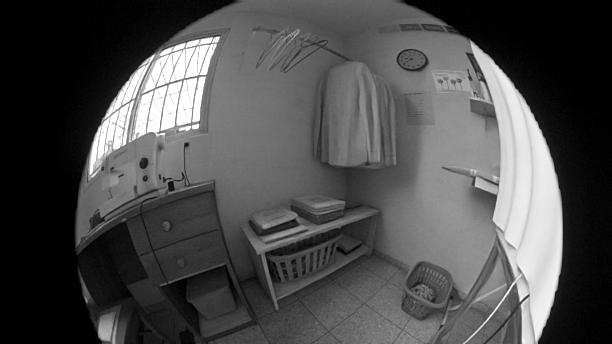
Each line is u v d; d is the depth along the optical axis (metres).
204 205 0.386
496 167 0.283
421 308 0.638
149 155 0.246
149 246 0.276
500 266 0.448
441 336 0.387
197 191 0.346
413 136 0.767
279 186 0.996
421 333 0.596
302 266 0.954
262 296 0.913
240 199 0.855
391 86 0.690
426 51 0.277
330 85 0.647
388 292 0.930
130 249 0.387
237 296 0.796
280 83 0.675
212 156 0.649
